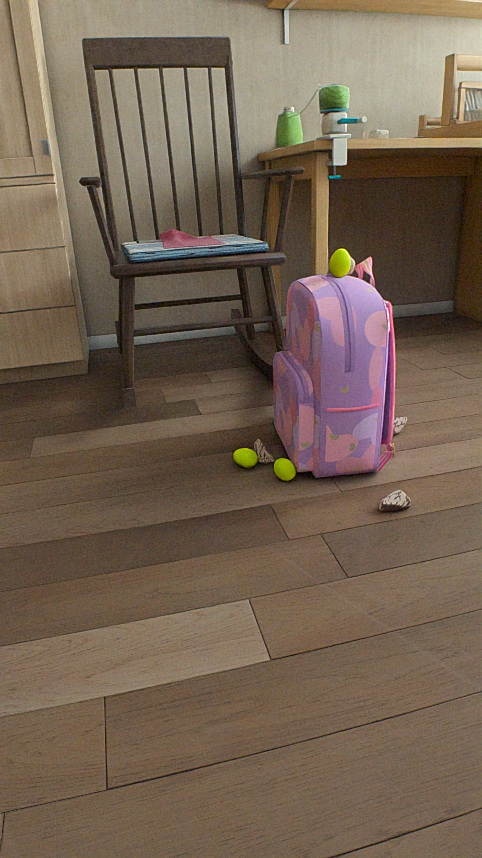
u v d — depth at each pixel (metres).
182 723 0.662
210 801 0.571
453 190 2.373
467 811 0.544
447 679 0.700
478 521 1.023
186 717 0.670
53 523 1.088
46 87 1.730
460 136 1.888
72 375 1.973
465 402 1.564
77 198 2.040
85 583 0.915
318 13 1.967
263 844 0.528
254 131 2.089
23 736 0.651
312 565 0.932
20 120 1.568
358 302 1.050
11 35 1.475
